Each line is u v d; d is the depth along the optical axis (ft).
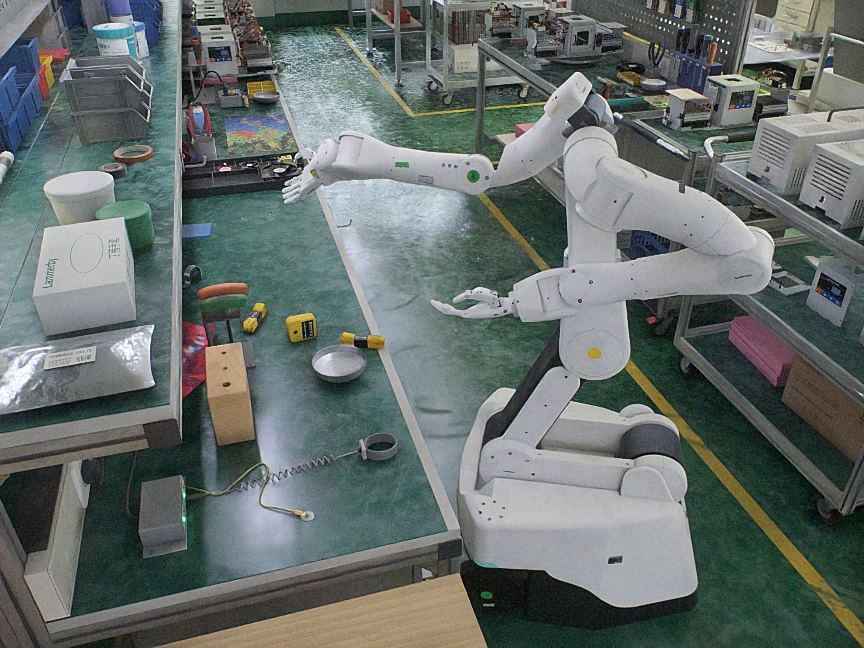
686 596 6.170
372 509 3.984
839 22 9.287
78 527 3.804
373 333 5.430
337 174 6.004
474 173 5.611
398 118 18.265
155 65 7.598
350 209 13.667
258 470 4.236
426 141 16.828
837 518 7.107
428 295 11.032
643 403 8.877
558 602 6.025
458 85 18.754
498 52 12.915
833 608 6.479
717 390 9.086
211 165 8.209
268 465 4.270
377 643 3.457
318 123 17.948
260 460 4.305
